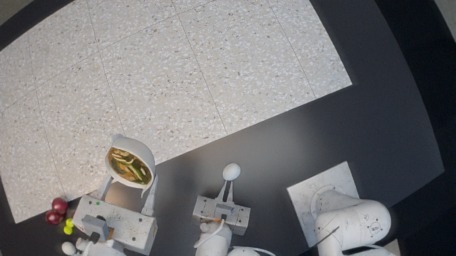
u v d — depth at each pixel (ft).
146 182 1.685
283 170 2.829
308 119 2.853
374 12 2.915
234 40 2.900
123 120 2.866
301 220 2.758
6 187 2.839
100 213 1.455
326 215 1.850
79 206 1.457
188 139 2.850
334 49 2.888
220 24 2.911
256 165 2.834
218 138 2.848
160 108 2.869
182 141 2.849
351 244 1.754
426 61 5.567
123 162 1.590
